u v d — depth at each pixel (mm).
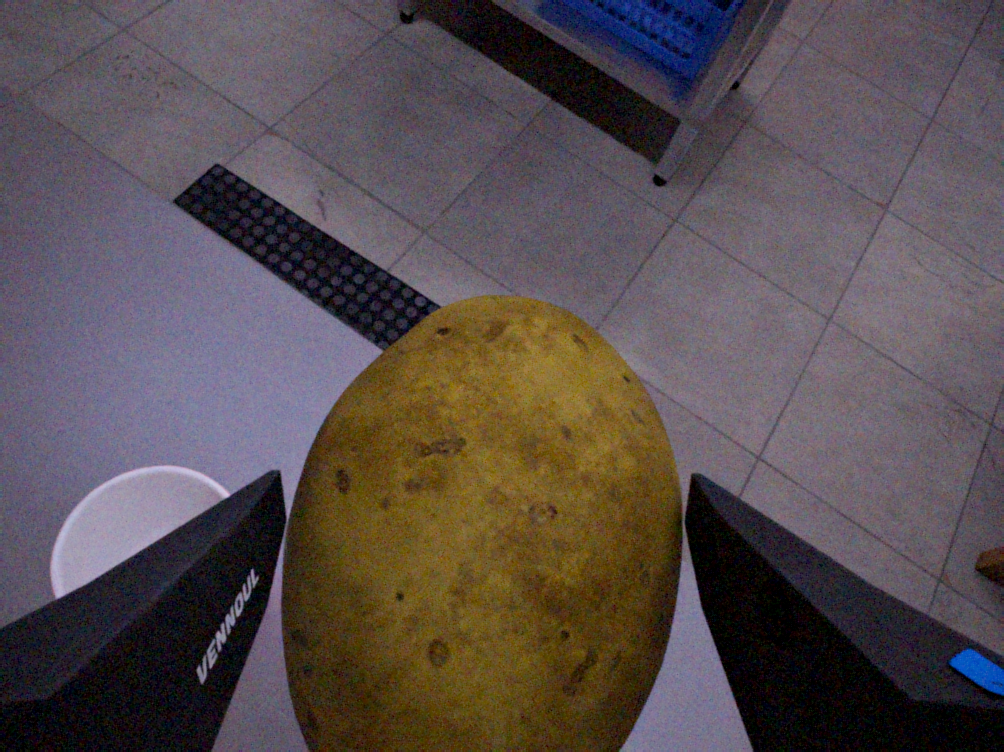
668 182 1725
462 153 1645
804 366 1573
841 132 1915
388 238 1512
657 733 360
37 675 72
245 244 1438
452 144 1651
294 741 330
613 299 1552
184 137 1524
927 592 1399
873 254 1750
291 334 414
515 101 1744
